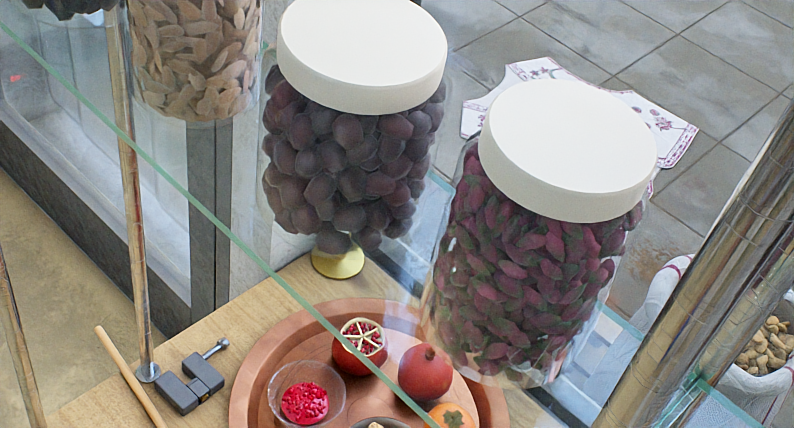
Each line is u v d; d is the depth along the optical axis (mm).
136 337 1959
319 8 485
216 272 1610
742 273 265
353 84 445
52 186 2028
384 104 455
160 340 1963
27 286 2010
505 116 413
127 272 1945
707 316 281
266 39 1153
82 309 1989
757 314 473
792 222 250
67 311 1980
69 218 2050
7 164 2185
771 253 260
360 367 1304
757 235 254
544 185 386
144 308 1178
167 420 1256
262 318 1398
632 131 419
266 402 1295
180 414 1262
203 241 1587
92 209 1921
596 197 387
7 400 1817
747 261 261
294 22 473
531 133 407
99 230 1946
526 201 396
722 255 264
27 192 2179
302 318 1386
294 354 1359
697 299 278
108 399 1266
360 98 449
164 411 1265
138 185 1018
